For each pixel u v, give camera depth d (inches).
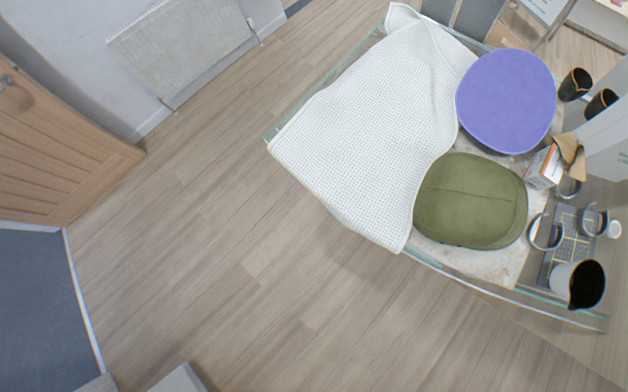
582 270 6.61
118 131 34.13
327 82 61.10
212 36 51.14
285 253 28.93
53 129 16.84
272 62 64.68
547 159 12.86
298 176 14.71
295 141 16.81
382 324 19.06
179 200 31.95
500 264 9.28
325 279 25.81
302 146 16.56
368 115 18.47
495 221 9.36
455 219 9.83
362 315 20.46
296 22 77.41
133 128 38.07
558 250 8.95
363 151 16.11
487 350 12.82
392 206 13.35
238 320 16.04
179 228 27.17
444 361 12.42
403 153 15.92
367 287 25.05
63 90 21.75
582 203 15.66
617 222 8.83
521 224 11.16
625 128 10.00
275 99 55.93
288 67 63.85
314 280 25.40
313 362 12.27
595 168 12.45
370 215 12.75
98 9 27.38
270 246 29.51
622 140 9.76
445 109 19.50
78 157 20.96
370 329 18.23
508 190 10.63
